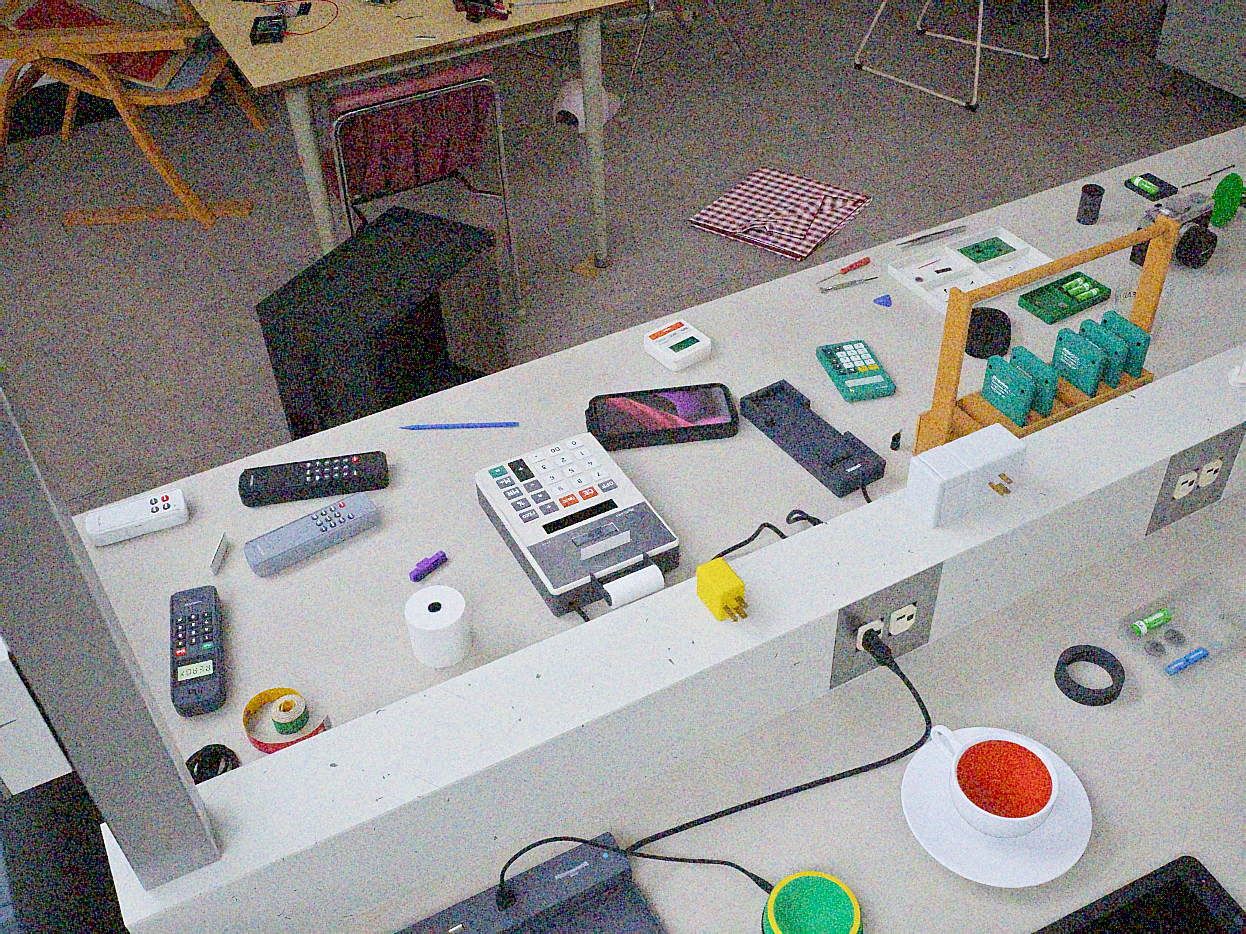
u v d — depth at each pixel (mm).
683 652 1064
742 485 1406
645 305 3072
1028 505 1189
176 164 3786
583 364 1597
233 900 924
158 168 3336
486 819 1022
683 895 1018
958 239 1804
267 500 1402
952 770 1031
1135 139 3681
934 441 1370
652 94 4035
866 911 1000
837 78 4084
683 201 3472
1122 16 4444
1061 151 3633
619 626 1090
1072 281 1685
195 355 2981
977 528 1167
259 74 2454
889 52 4240
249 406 2815
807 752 1123
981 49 4238
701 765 1117
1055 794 1008
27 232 3496
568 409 1526
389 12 2690
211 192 3631
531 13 2649
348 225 2695
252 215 3511
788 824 1066
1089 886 1008
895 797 1083
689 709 1074
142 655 1242
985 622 1235
